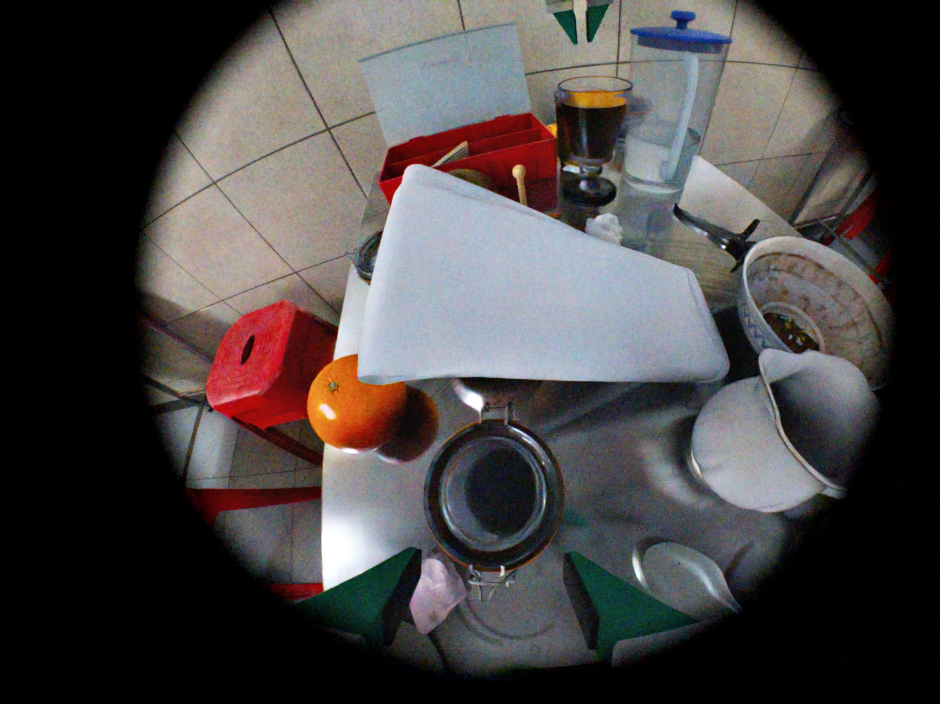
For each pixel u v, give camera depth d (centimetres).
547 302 13.7
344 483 19.0
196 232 50.0
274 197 51.6
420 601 12.4
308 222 58.8
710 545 13.7
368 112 45.6
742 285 19.0
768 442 9.8
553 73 48.0
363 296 31.4
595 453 18.6
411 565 6.6
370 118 46.5
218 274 60.3
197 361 83.0
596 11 21.5
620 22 42.0
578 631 12.0
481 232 14.1
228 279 62.6
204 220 48.9
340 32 34.2
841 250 113.6
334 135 46.8
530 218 15.7
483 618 13.0
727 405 13.1
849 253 111.5
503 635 12.3
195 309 65.7
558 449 19.2
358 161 52.1
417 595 12.5
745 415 11.5
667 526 15.0
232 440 94.8
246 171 45.4
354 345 27.2
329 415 15.9
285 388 51.6
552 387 22.1
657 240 30.6
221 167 42.7
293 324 57.9
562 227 16.6
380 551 15.9
